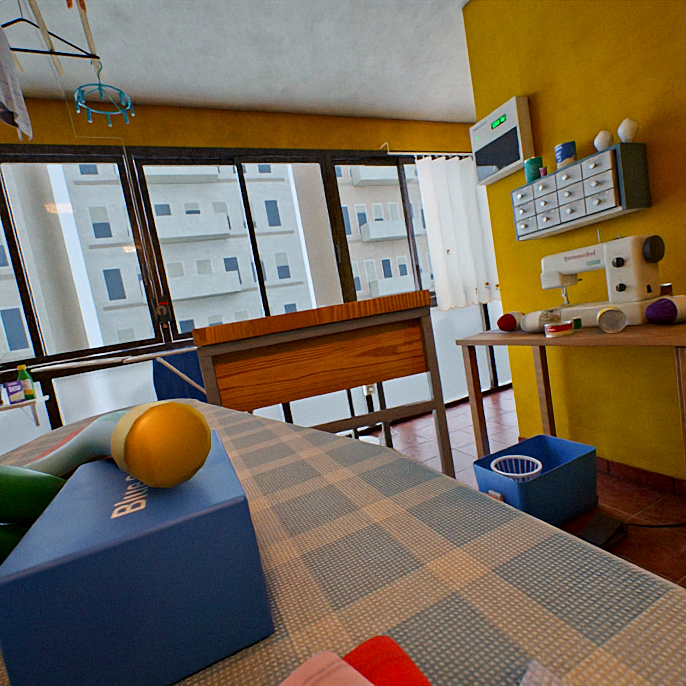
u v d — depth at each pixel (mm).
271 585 123
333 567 126
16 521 130
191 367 2032
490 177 1973
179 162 2478
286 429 302
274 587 121
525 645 88
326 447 244
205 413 423
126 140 2314
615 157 1396
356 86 2558
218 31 1890
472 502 151
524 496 1393
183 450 109
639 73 1403
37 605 81
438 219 3099
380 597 110
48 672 82
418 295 825
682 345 970
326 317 783
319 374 824
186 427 110
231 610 98
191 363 2034
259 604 100
